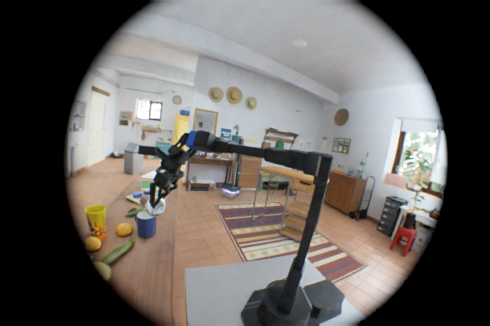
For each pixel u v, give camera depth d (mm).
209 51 2706
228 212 3116
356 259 2176
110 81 4786
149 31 2122
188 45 2543
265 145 4681
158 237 677
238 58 2950
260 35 2526
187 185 3808
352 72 3203
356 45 2276
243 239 2360
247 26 2326
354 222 3444
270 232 2651
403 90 3112
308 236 332
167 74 4557
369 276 1838
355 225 3300
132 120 6161
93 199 2574
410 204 2892
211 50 2672
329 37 2250
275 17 2035
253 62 3124
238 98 4246
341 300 411
